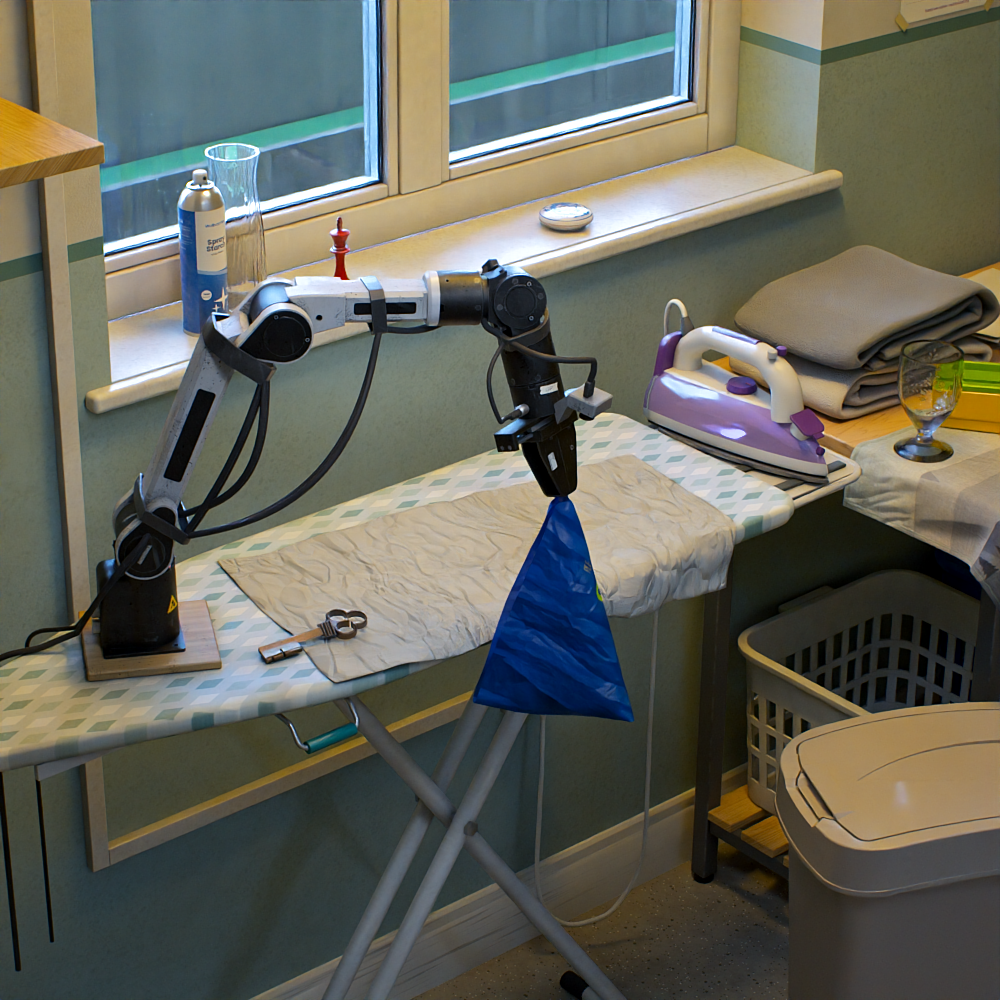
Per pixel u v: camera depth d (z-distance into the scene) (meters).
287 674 2.844
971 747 3.294
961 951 3.223
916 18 3.828
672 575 3.108
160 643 2.866
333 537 3.134
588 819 3.959
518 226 3.579
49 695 2.797
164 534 2.790
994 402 3.516
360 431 3.381
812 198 3.813
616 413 3.691
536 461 2.842
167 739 3.341
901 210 3.959
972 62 3.953
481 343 3.470
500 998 3.810
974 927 3.208
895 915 3.169
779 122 3.822
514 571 3.061
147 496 2.799
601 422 3.444
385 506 3.215
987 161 4.059
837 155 3.818
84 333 3.040
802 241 3.831
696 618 3.965
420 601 2.993
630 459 3.339
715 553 3.151
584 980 3.806
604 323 3.613
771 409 3.347
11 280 2.948
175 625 2.877
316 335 3.243
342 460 3.377
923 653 4.166
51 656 2.872
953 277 3.680
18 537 3.077
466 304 2.764
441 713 3.639
